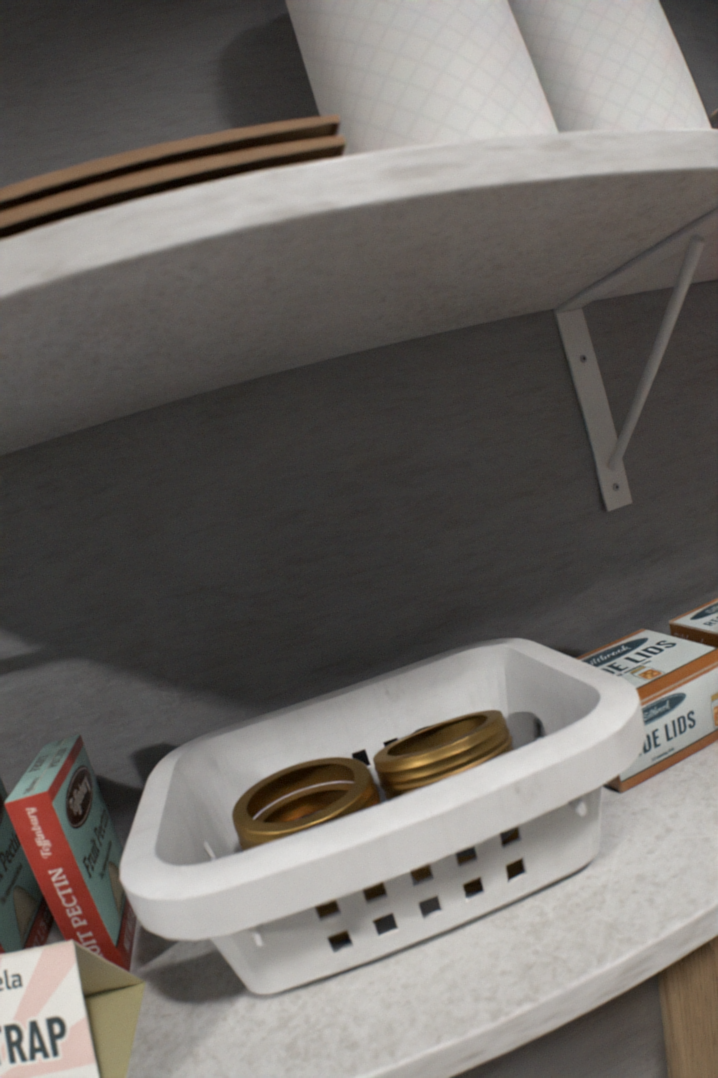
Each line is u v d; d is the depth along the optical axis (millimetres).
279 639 406
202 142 189
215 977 263
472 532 433
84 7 369
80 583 379
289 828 264
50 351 222
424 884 243
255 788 315
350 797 279
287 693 407
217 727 397
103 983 254
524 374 441
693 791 302
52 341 213
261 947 229
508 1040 201
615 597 458
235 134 191
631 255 334
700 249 303
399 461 422
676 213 268
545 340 444
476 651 388
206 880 204
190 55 387
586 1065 465
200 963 275
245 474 400
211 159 187
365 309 311
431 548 427
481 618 435
